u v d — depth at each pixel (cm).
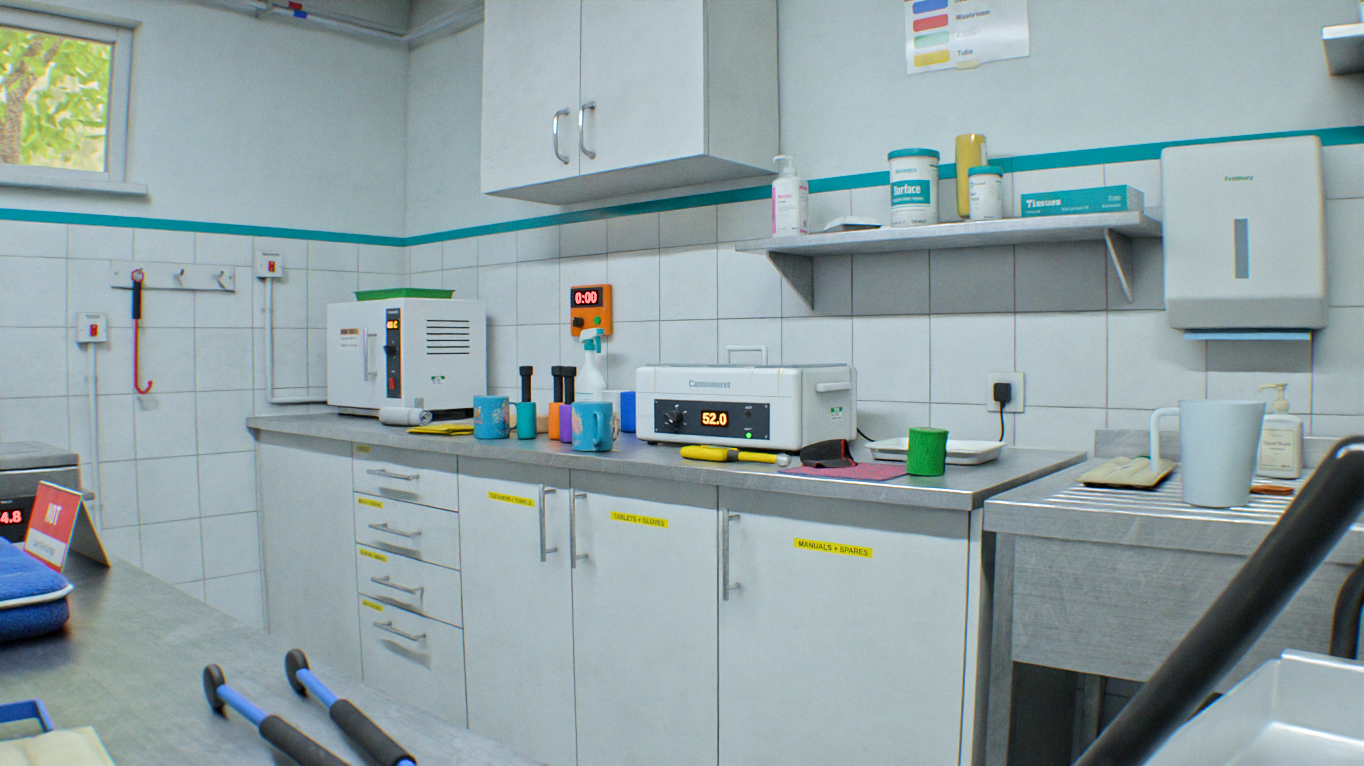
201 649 71.6
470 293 311.4
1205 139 169.1
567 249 281.3
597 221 273.1
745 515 169.3
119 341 256.9
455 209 317.5
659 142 217.3
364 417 292.0
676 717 180.7
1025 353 194.3
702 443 199.5
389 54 329.3
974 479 150.3
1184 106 172.1
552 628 202.9
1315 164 145.9
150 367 264.6
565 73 237.1
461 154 315.2
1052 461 171.3
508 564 211.7
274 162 296.1
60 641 70.7
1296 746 88.3
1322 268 146.2
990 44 197.3
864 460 178.2
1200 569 117.1
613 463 184.2
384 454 243.2
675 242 254.6
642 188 254.2
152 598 85.9
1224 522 114.6
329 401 300.6
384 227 330.6
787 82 231.5
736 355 242.5
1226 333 161.5
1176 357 174.3
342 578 259.9
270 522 288.3
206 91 276.2
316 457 267.0
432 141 325.9
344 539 258.2
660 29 216.5
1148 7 175.3
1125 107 179.6
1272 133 161.0
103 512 252.9
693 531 177.0
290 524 279.3
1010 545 136.1
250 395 290.7
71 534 94.1
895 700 150.4
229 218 284.5
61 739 46.8
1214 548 115.4
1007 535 136.4
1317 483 39.5
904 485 145.2
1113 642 124.6
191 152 273.5
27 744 47.4
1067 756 184.9
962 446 183.4
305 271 305.6
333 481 261.0
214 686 58.5
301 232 304.0
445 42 321.1
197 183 275.5
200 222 276.1
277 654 71.6
